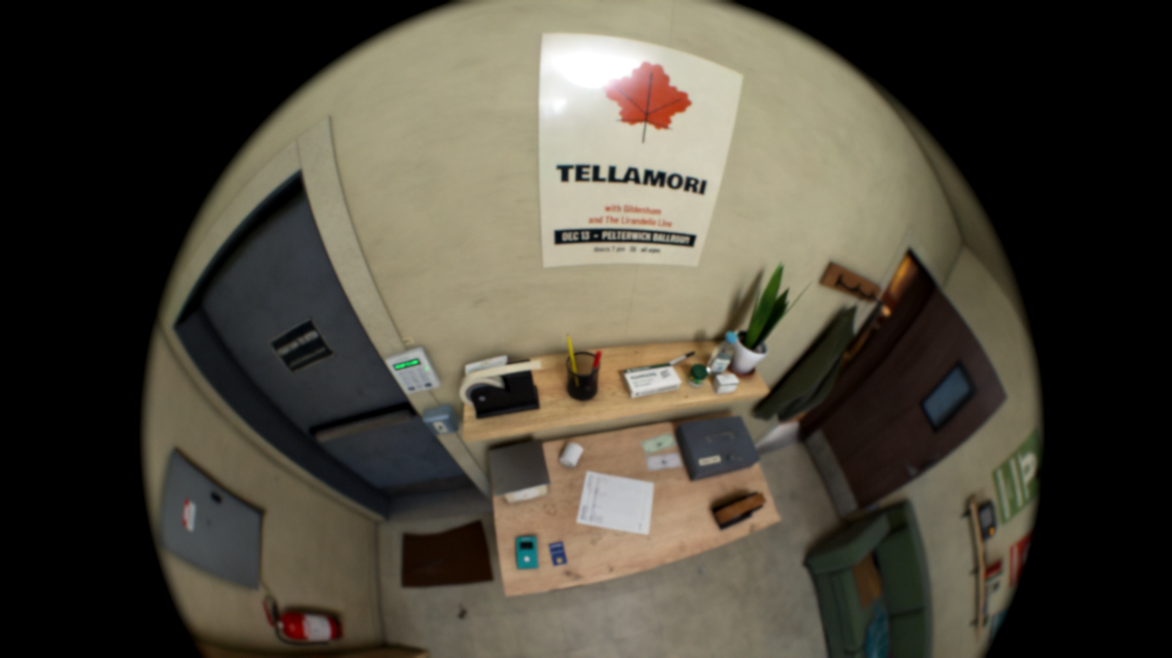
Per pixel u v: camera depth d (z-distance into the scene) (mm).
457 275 521
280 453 762
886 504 1419
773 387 1265
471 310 612
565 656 1389
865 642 931
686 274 645
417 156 261
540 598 1583
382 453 1297
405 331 595
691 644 1437
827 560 1396
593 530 1015
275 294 400
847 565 1207
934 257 419
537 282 596
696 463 1085
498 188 380
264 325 445
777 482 2076
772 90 158
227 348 366
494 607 1522
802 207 445
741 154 343
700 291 701
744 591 1619
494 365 700
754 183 407
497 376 623
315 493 1092
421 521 1767
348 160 189
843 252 560
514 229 468
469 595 1544
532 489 978
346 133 132
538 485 933
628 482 1120
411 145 235
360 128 142
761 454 2212
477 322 647
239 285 262
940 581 655
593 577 924
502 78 171
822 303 778
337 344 682
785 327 880
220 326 281
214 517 274
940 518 818
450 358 720
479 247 480
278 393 693
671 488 1116
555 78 192
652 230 524
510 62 140
